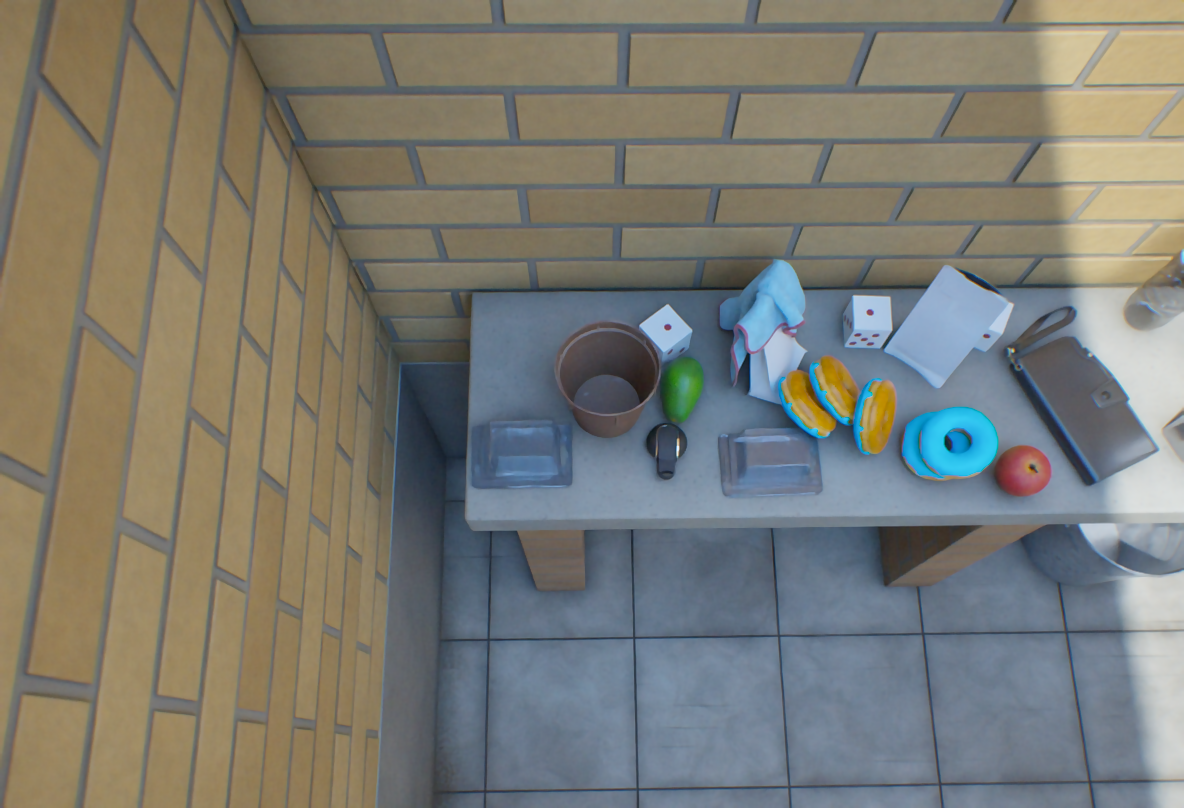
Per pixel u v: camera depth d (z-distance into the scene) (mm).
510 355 1193
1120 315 1219
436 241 1114
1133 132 935
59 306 522
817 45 814
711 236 1106
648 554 1820
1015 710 1741
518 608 1786
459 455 1864
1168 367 1199
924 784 1704
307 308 977
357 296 1188
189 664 682
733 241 1117
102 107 570
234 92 781
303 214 966
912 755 1715
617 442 1161
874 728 1728
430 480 1687
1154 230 1111
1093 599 1803
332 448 1062
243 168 801
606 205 1043
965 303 1054
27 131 499
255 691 817
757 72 845
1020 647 1775
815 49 818
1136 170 993
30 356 495
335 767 1058
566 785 1693
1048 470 1094
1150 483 1152
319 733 1001
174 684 658
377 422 1281
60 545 519
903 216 1073
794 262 1168
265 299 851
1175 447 1159
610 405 1172
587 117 900
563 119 902
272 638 866
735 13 778
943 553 1522
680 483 1146
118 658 582
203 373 716
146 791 618
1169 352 1205
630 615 1785
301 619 952
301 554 946
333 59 823
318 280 1018
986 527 1357
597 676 1751
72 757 529
